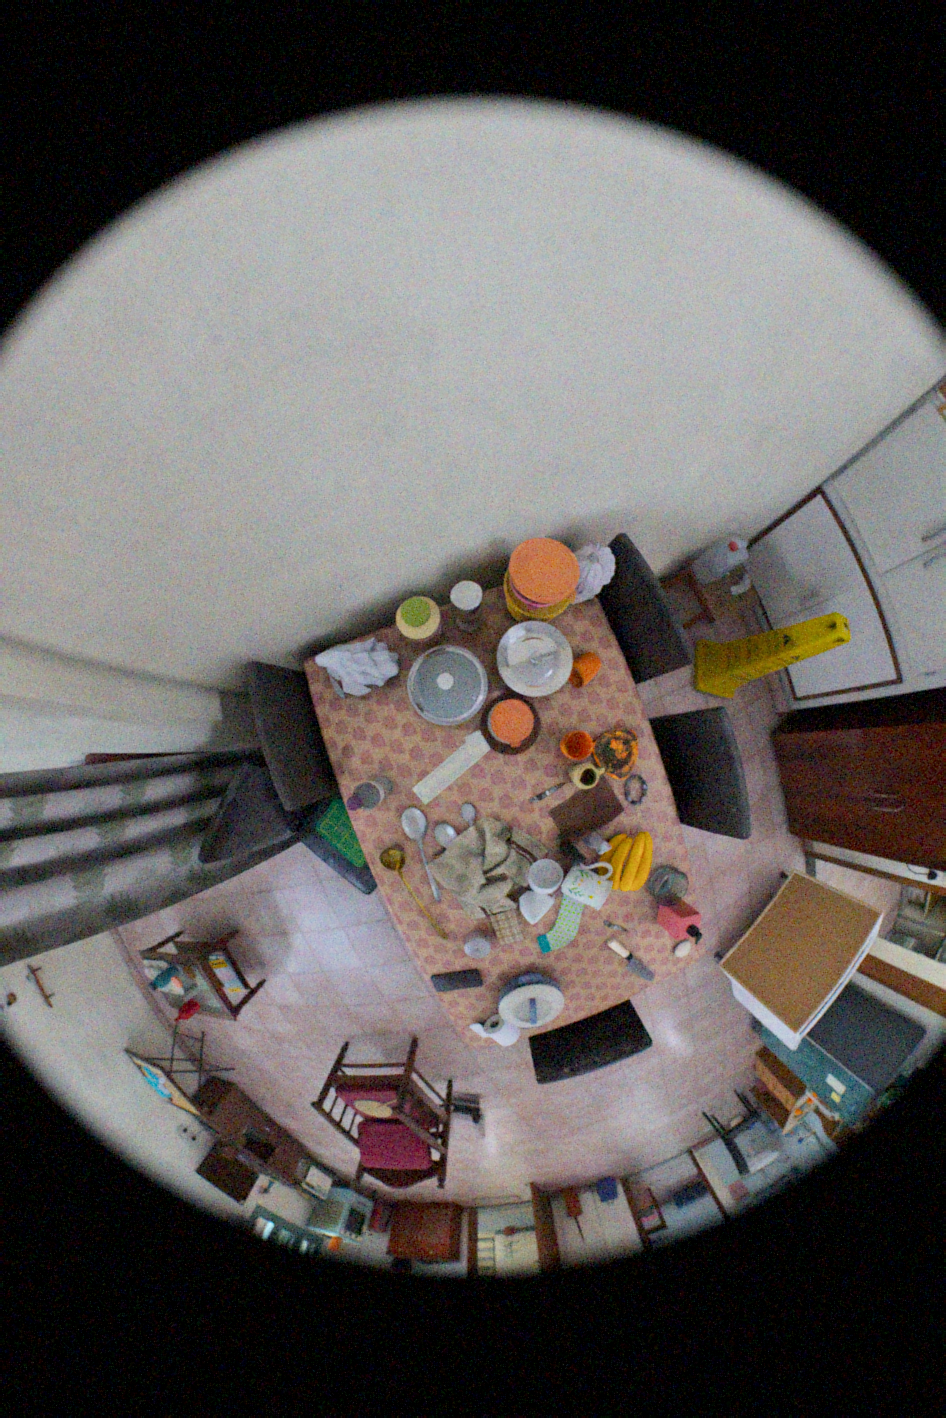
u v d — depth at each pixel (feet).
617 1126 3.308
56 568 0.680
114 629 1.314
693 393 1.228
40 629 0.815
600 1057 1.789
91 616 1.087
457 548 2.432
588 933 2.482
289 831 3.359
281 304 0.449
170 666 2.083
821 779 3.754
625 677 2.845
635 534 3.179
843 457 1.871
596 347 0.931
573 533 2.785
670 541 3.670
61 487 0.447
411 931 2.509
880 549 2.013
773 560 4.208
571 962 2.432
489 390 1.116
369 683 2.818
